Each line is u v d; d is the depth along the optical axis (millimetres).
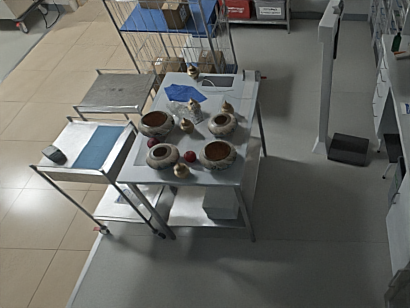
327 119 2940
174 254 2510
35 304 2271
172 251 2524
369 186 2930
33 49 4061
